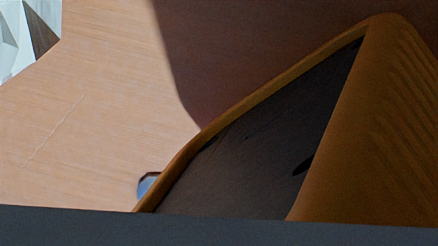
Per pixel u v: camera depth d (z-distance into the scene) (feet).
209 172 0.489
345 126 0.356
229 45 0.593
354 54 0.514
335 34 0.577
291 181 0.363
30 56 0.532
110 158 0.632
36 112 0.634
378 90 0.397
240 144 0.501
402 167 0.357
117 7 0.601
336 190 0.301
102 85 0.619
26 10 0.531
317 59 0.566
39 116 0.635
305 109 0.469
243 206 0.378
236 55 0.594
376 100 0.386
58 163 0.642
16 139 0.643
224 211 0.392
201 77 0.603
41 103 0.632
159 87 0.611
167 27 0.598
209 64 0.599
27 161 0.646
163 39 0.601
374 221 0.300
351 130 0.351
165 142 0.621
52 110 0.631
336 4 0.571
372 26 0.507
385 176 0.338
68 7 0.608
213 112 0.608
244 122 0.555
